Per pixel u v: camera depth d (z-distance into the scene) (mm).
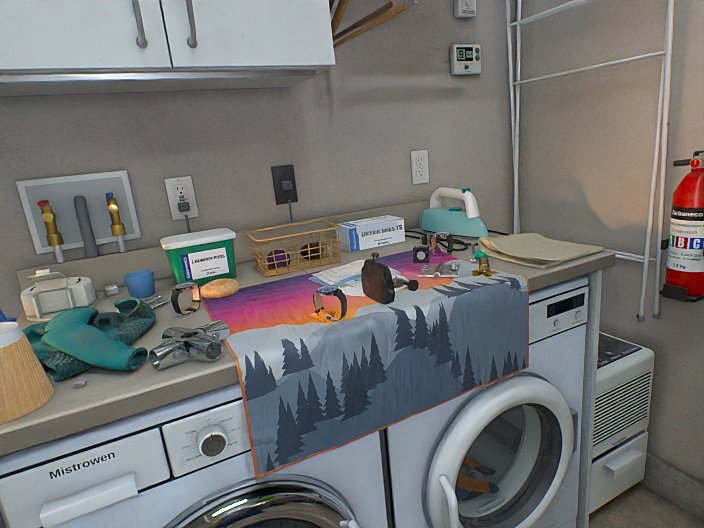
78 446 647
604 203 1478
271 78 1137
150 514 718
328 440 783
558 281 992
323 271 1098
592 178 1498
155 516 722
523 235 1221
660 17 1224
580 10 1419
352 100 1415
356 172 1470
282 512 776
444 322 856
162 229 1235
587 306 1127
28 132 1060
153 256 1197
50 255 1128
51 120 1076
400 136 1519
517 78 1630
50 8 786
